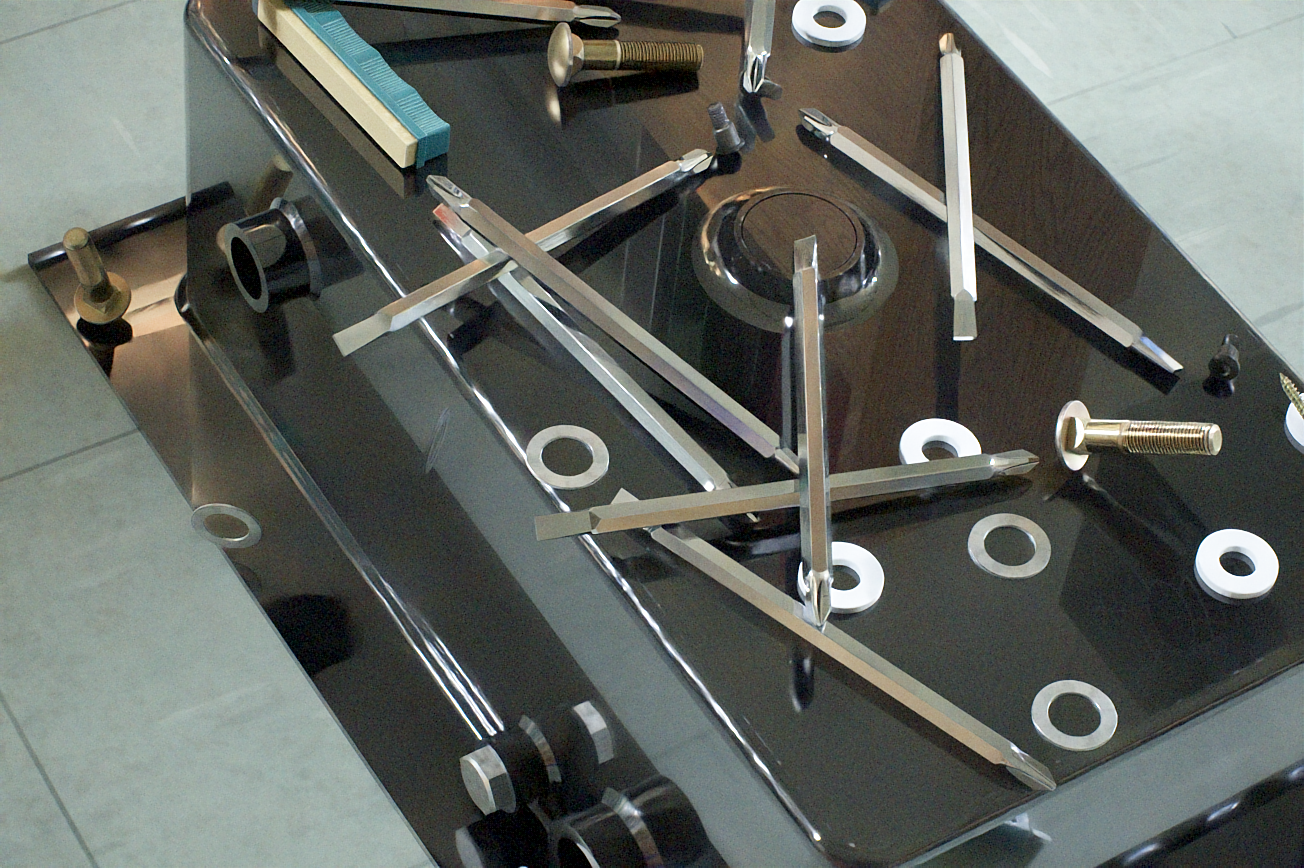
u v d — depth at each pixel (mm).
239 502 1290
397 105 1189
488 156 1197
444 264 1161
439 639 1239
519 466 1111
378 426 1212
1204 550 1103
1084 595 1091
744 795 1050
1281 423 1148
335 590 1267
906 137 1223
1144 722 1059
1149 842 1116
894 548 1096
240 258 1223
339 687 1237
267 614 1256
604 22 1243
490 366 1132
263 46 1224
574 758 1165
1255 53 1518
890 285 1173
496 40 1237
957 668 1067
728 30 1252
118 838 1190
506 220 1177
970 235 1165
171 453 1303
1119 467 1128
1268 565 1101
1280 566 1106
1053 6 1526
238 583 1270
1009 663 1070
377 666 1245
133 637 1248
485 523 1156
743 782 1047
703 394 1115
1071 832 1073
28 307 1351
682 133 1214
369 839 1200
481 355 1135
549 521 1067
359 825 1203
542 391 1127
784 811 1030
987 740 1039
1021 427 1136
